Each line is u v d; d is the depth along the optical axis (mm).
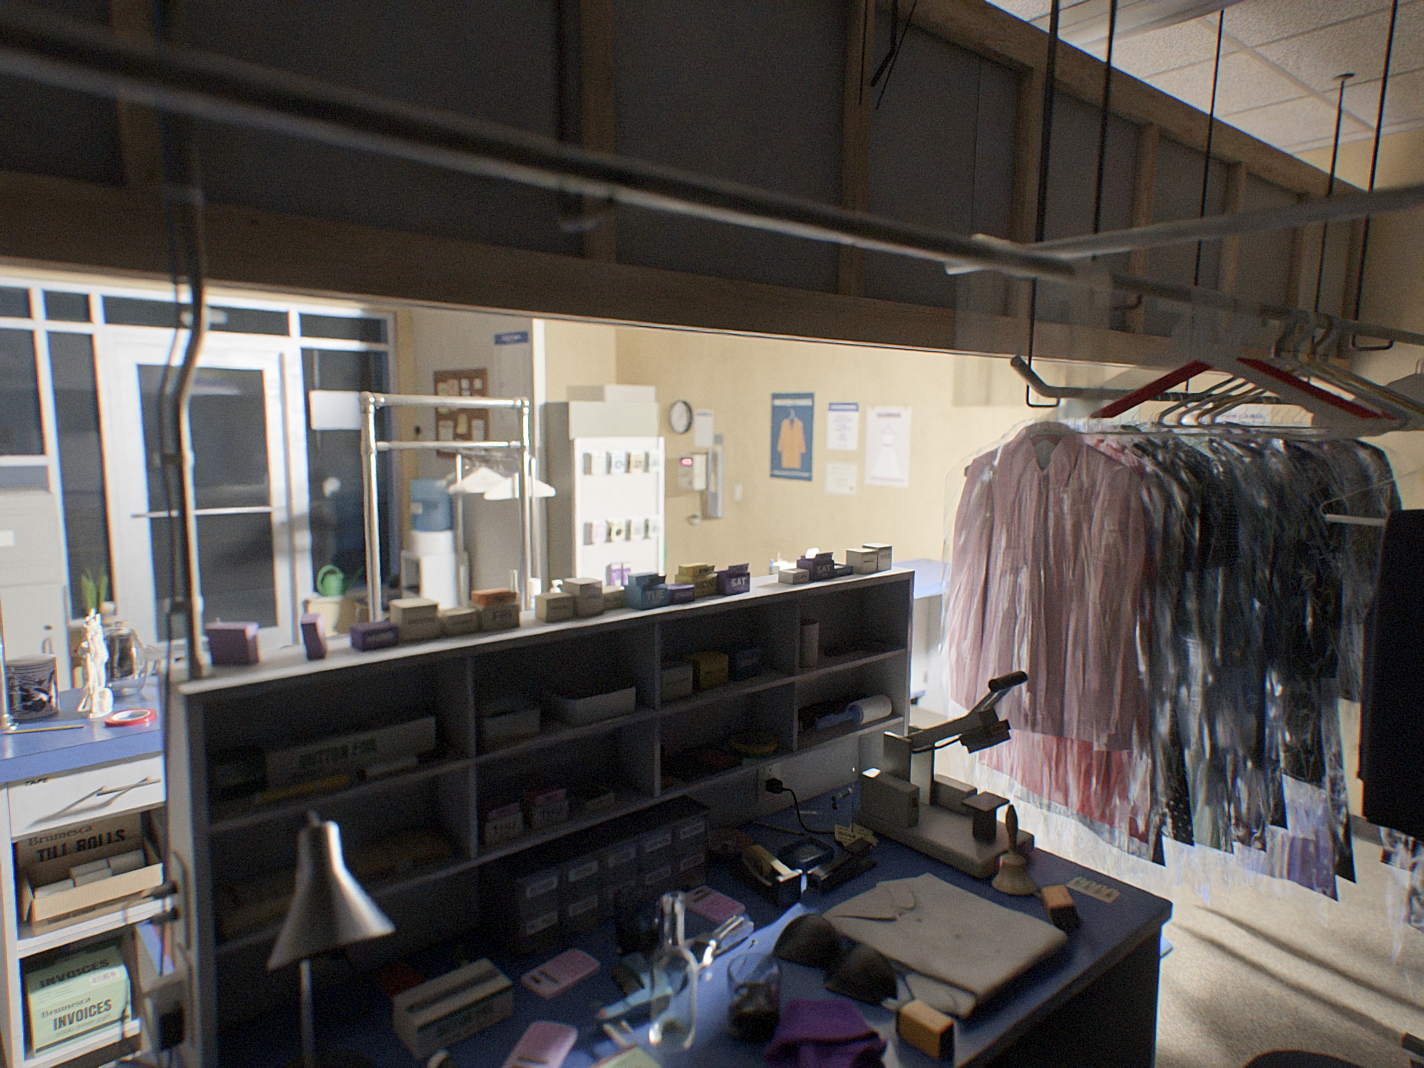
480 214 1363
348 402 6481
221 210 1113
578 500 5337
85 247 1033
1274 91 3246
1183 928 3280
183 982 1266
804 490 6274
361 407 3012
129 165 1060
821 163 1813
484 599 1525
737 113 1661
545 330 7350
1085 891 1802
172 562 1204
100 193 1037
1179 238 1242
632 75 1510
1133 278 1348
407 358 6648
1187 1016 2809
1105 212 2543
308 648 1331
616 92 1493
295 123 605
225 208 1116
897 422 5641
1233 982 2982
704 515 7090
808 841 1963
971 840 1906
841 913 1674
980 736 1855
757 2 1665
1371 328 2066
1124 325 2677
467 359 6052
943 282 2108
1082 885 1824
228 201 1151
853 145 1825
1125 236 1299
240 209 1126
